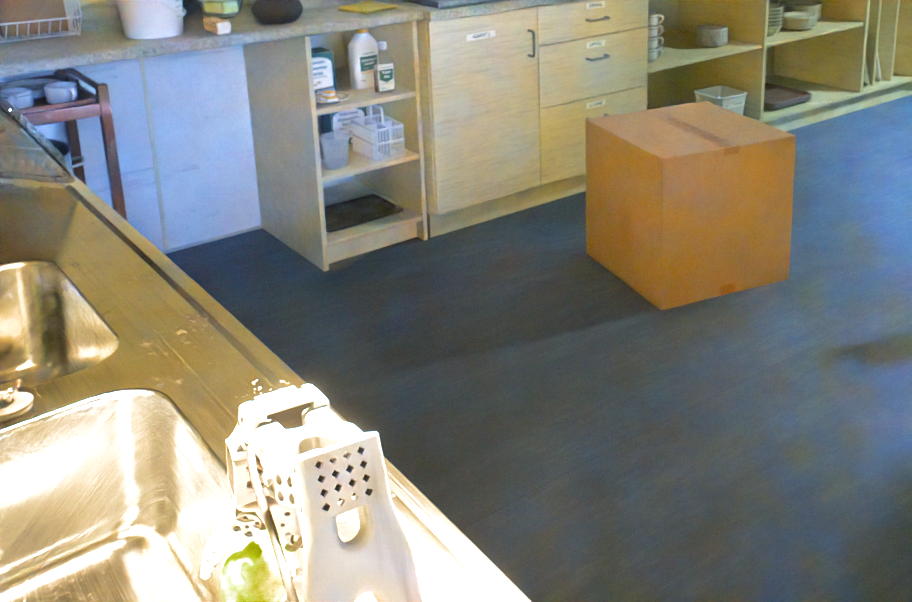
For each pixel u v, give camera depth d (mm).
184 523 1096
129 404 1124
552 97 3920
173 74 3579
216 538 769
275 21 3239
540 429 2549
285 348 2984
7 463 1070
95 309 1315
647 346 2942
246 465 721
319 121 3971
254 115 3748
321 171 3481
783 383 2747
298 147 3477
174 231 3704
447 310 3186
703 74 5056
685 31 5070
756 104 4816
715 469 2390
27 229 1586
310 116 3348
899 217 3897
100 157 3490
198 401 1091
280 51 3442
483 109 3717
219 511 999
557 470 2391
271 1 3225
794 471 2384
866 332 3020
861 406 2644
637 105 4233
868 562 2110
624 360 2867
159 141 3599
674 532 2186
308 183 3467
